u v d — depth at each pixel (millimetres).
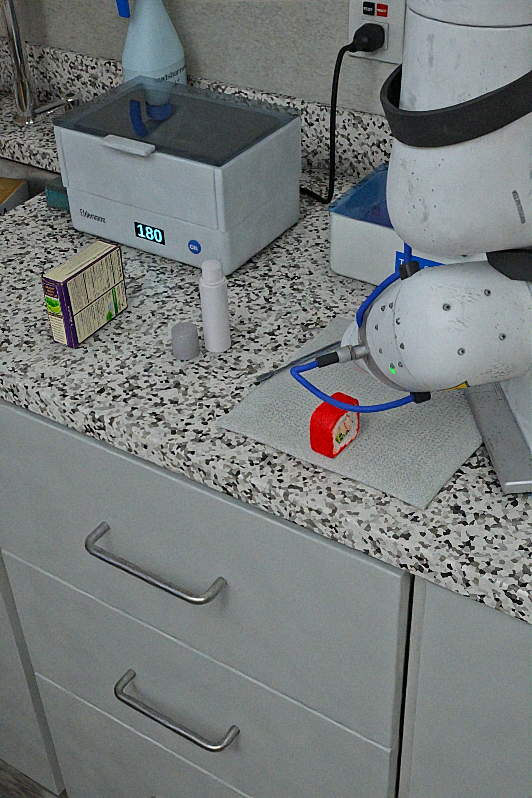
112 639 1135
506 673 798
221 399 915
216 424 884
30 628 1238
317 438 832
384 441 859
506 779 871
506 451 823
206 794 1213
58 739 1377
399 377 645
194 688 1090
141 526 977
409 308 604
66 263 971
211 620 998
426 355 600
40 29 1444
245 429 876
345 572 842
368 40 1130
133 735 1238
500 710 826
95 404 915
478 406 870
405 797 1012
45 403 937
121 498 970
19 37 1363
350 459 841
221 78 1316
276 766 1082
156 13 1219
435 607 803
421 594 835
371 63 1186
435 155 538
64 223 1191
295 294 1051
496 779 879
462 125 520
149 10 1214
